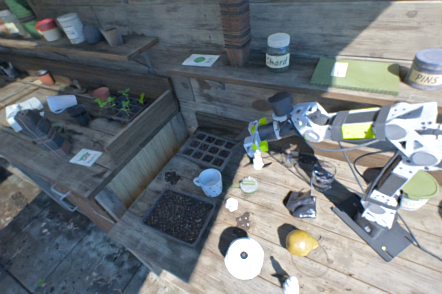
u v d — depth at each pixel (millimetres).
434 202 796
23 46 1236
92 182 947
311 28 714
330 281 675
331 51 732
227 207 881
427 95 557
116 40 978
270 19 753
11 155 1152
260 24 778
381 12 611
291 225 809
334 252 729
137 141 1056
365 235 740
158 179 1041
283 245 765
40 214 1997
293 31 745
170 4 887
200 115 1201
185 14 884
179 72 838
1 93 1651
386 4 596
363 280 666
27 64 1752
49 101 1292
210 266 749
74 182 961
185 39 962
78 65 1424
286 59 694
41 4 1245
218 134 1198
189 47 979
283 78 702
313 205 807
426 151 476
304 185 914
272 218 837
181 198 900
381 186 603
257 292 681
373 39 659
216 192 916
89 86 1537
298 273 701
